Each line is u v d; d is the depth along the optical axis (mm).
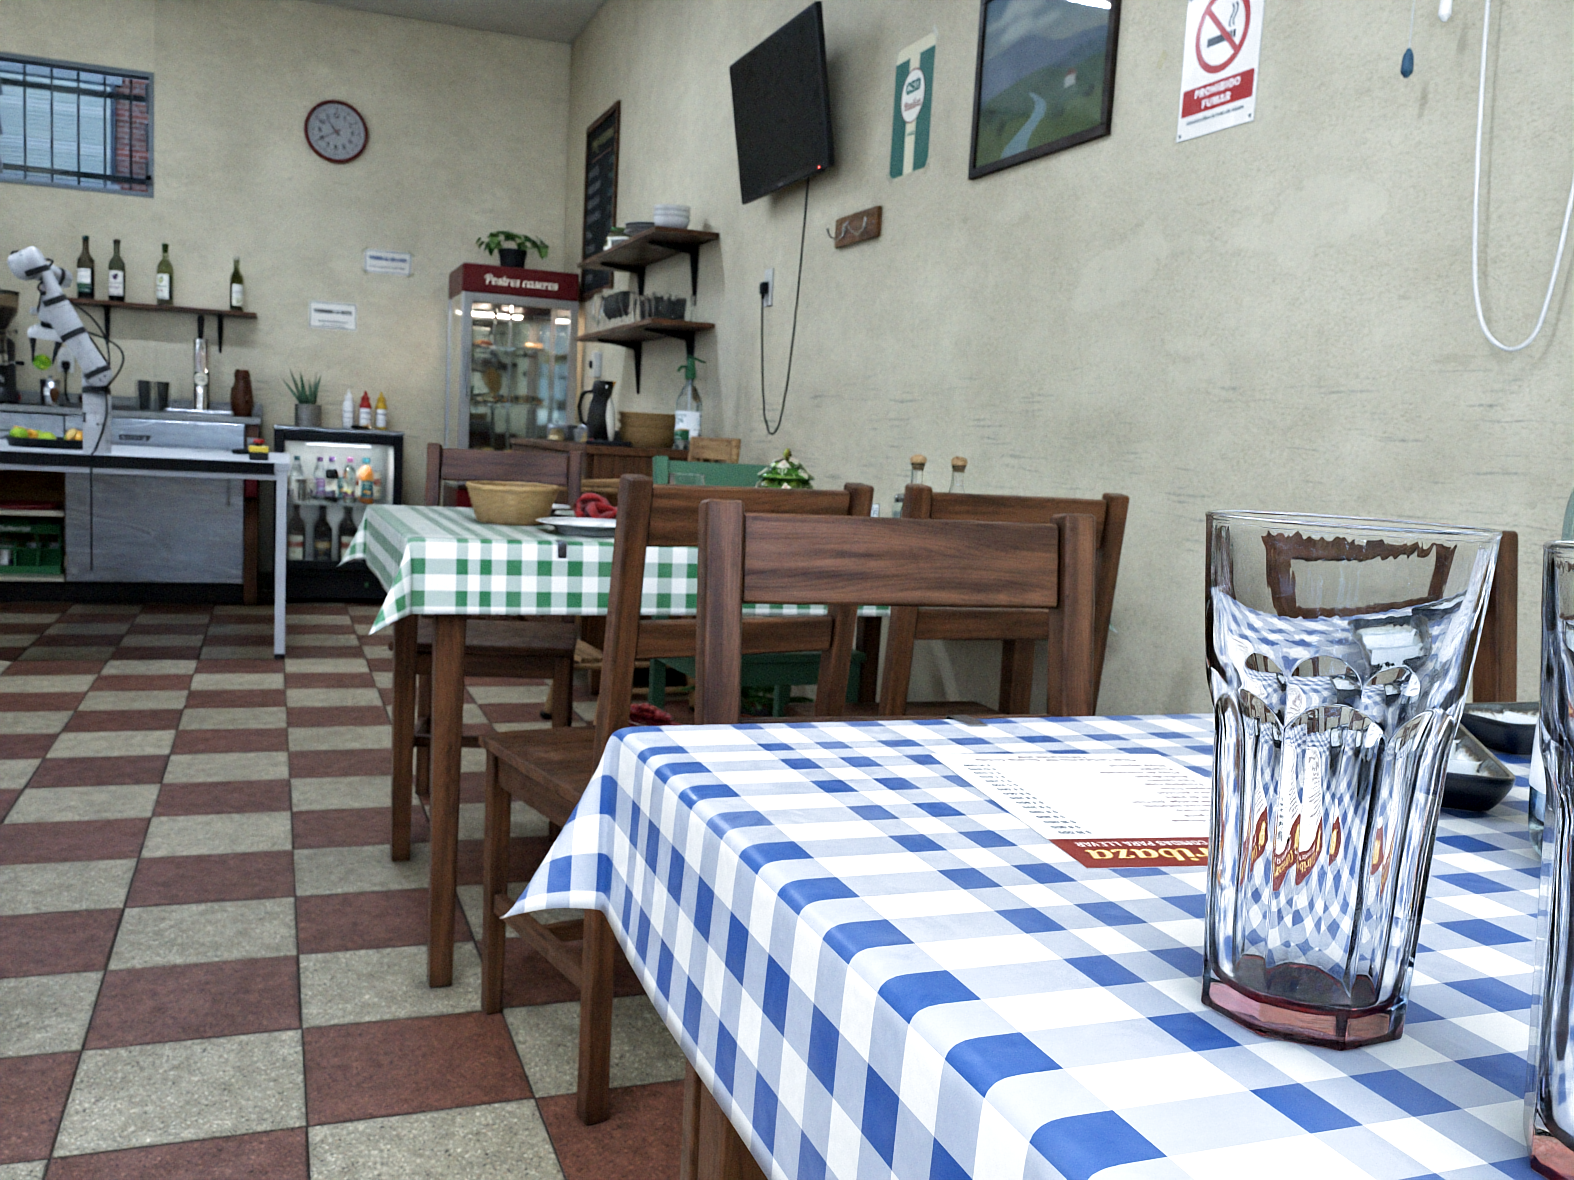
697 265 5020
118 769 3418
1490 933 532
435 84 7000
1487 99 1761
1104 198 2570
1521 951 513
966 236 3080
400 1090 1863
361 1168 1664
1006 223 2913
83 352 4705
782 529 1165
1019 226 2862
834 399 3792
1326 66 2031
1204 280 2291
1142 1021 429
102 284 6569
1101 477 2569
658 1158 1726
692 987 638
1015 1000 440
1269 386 2139
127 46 6478
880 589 1194
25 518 6569
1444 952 507
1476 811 725
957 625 2068
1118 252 2525
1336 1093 387
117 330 6618
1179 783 750
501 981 2120
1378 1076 399
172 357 6721
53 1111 1757
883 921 506
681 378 5210
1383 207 1923
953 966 466
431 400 7196
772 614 2274
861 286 3626
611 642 1703
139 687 4425
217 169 6685
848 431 3697
